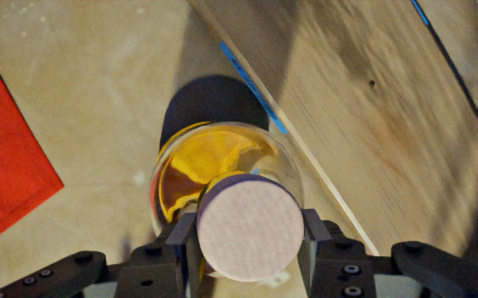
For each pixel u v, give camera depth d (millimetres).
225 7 248
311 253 108
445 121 287
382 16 271
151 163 263
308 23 260
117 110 256
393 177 280
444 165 290
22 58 241
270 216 117
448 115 288
